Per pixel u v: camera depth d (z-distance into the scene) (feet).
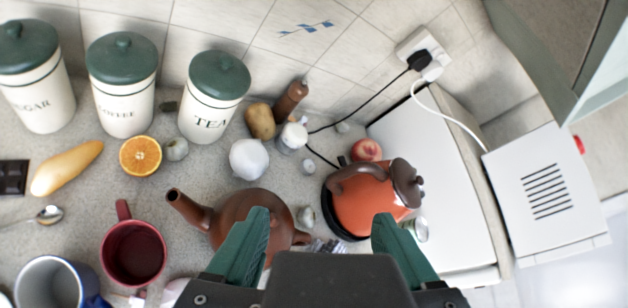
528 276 3.325
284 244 1.006
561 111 0.899
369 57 1.590
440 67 1.538
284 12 1.104
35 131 0.705
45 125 0.713
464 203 1.713
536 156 1.372
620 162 1.757
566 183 1.168
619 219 2.050
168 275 0.936
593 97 0.860
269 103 1.849
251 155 1.313
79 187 0.810
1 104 0.602
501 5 0.864
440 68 1.547
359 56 1.563
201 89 0.946
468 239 1.651
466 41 1.532
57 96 0.687
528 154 1.427
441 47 1.427
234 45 1.231
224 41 1.182
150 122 1.159
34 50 0.471
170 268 0.957
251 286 0.336
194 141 1.303
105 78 0.664
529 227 1.384
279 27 1.193
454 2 1.158
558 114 0.983
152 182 1.073
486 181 1.731
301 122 1.907
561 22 0.428
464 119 2.224
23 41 0.437
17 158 0.622
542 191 1.322
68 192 0.765
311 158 1.882
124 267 0.813
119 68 0.698
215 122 1.175
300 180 1.715
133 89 0.794
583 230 1.027
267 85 1.654
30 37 0.459
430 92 2.014
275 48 1.338
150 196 1.039
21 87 0.489
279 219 1.018
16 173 0.595
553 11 0.434
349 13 1.189
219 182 1.325
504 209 1.573
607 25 0.245
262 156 1.358
